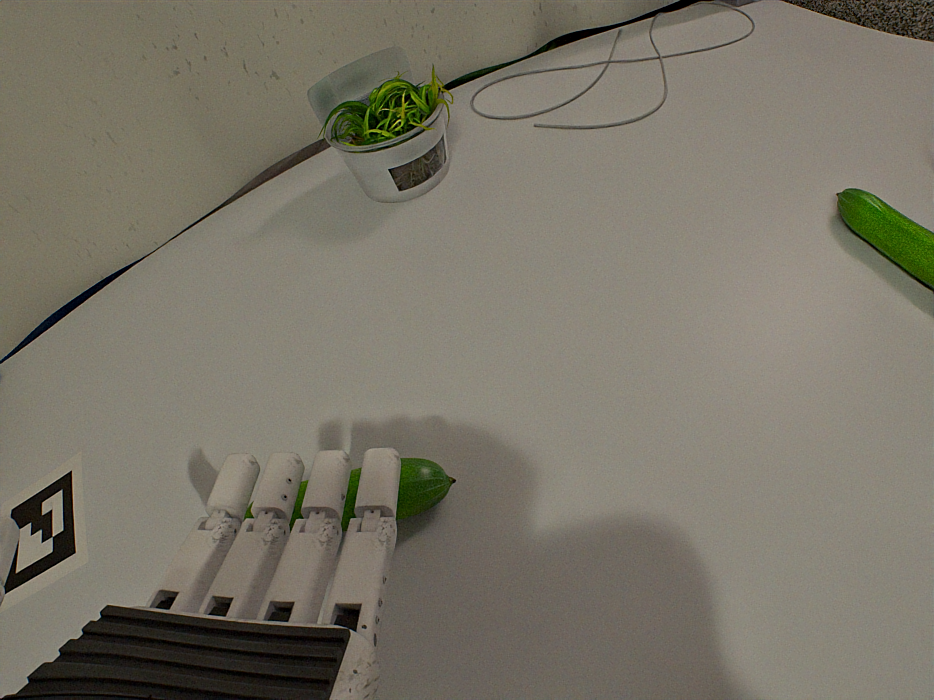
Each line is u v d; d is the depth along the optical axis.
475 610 0.215
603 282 0.305
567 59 0.477
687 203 0.329
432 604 0.220
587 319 0.292
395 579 0.230
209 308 0.367
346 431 0.282
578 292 0.304
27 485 0.308
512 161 0.389
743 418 0.239
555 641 0.201
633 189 0.346
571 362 0.278
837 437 0.220
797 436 0.226
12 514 0.294
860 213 0.268
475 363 0.290
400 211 0.381
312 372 0.310
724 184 0.333
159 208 0.413
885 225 0.256
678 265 0.301
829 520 0.199
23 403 0.362
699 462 0.232
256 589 0.137
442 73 0.478
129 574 0.253
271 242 0.395
